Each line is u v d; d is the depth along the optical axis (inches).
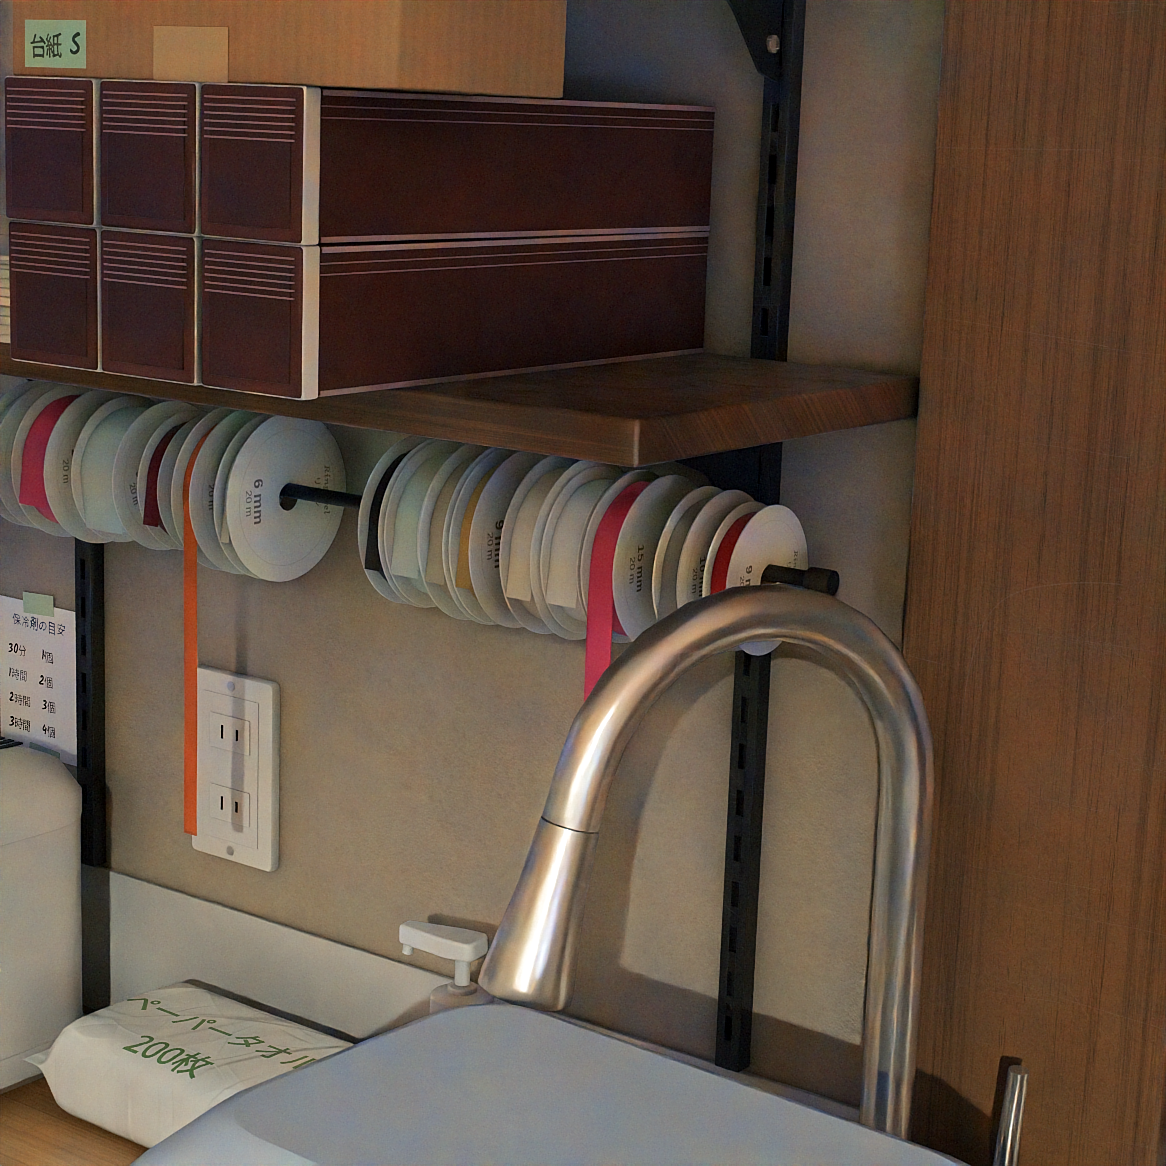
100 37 38.57
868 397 41.92
